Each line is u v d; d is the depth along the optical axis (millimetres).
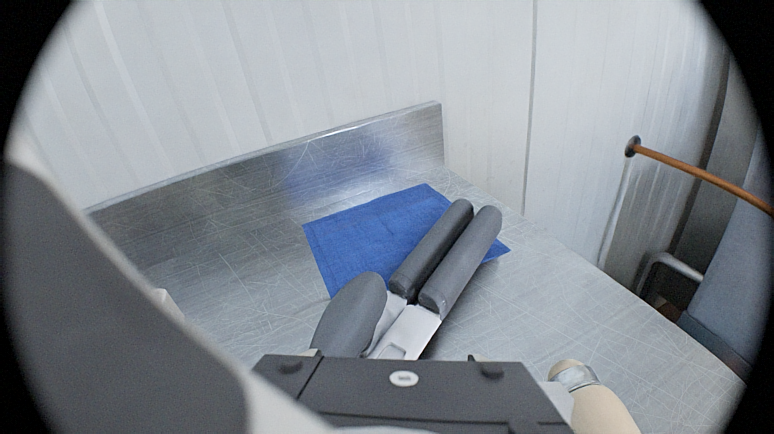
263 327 257
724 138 619
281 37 318
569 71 469
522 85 451
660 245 894
